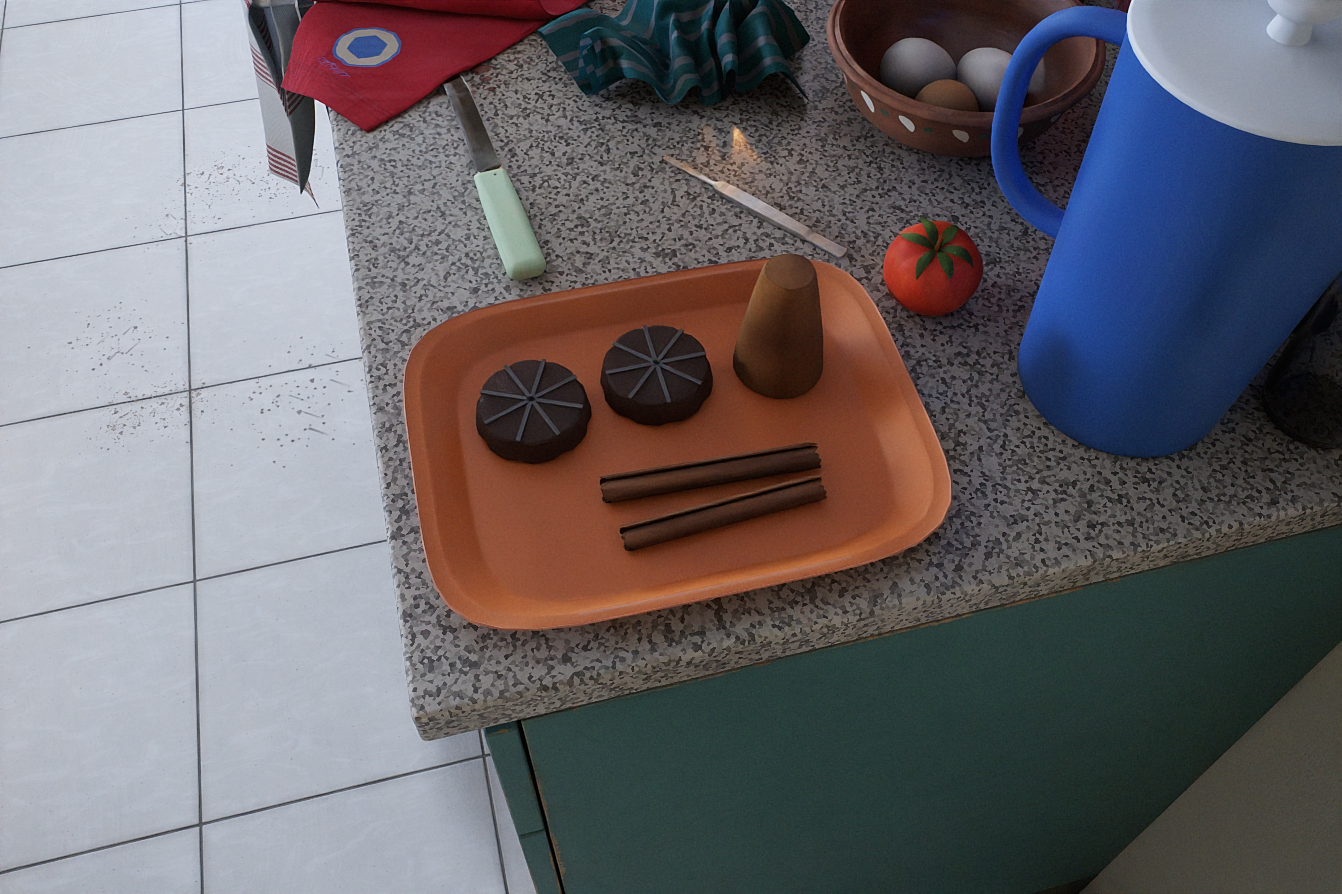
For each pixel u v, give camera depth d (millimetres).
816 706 678
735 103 828
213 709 1527
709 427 658
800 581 605
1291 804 939
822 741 728
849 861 982
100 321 1918
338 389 1837
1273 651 815
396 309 714
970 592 605
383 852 1421
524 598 594
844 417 662
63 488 1728
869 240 749
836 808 850
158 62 2314
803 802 819
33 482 1734
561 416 640
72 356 1875
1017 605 634
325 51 858
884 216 762
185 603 1617
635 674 581
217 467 1750
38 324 1914
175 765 1484
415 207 766
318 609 1612
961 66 797
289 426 1795
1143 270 547
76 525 1691
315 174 2126
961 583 604
